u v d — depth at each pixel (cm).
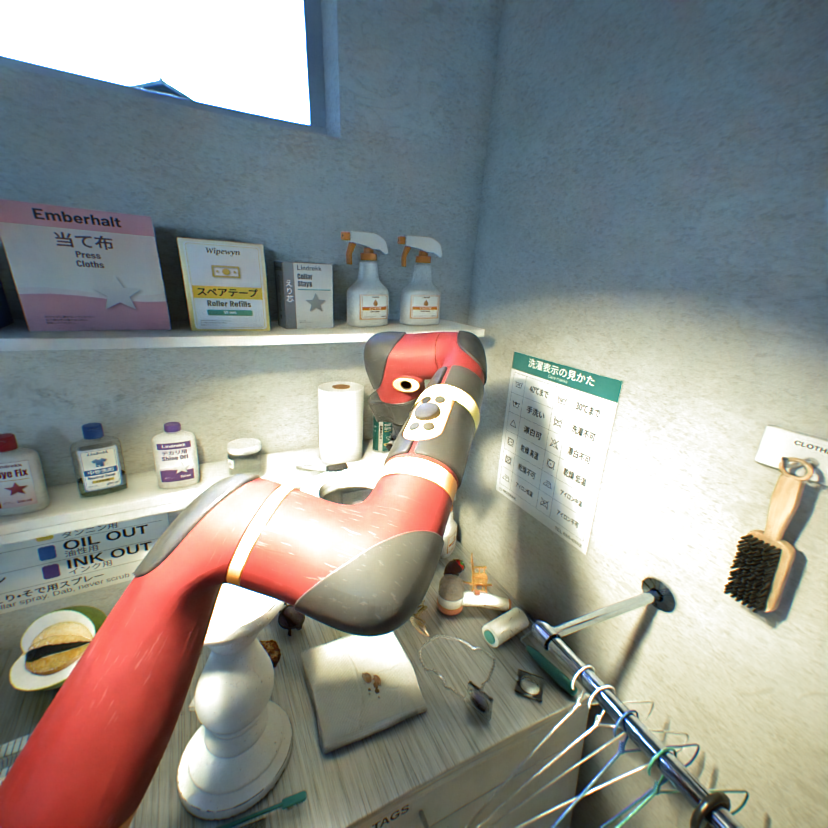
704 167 69.9
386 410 80.7
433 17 98.2
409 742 85.0
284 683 94.5
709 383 71.7
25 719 89.0
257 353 103.9
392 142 101.9
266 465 106.6
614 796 101.8
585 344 90.9
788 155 61.7
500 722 89.1
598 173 85.1
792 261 62.0
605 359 87.2
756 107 64.4
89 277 76.4
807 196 60.4
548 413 101.7
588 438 92.7
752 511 69.2
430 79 101.4
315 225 100.3
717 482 72.7
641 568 86.6
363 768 81.0
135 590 40.7
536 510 109.4
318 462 109.0
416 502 46.2
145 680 40.5
